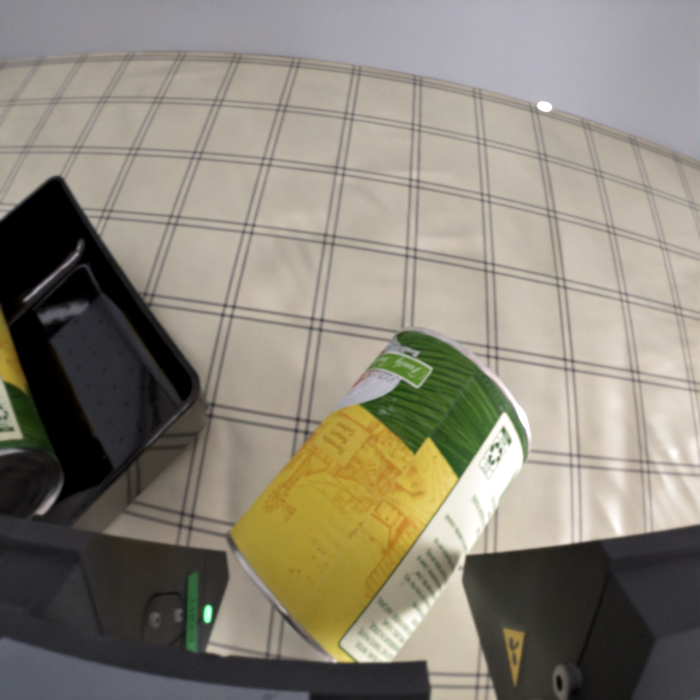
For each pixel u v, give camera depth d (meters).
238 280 0.245
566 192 0.292
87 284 0.233
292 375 0.227
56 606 0.052
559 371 0.239
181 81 0.306
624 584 0.057
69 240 0.231
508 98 0.326
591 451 0.223
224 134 0.286
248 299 0.241
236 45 0.315
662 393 0.240
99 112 0.291
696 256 0.285
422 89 0.319
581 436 0.226
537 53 0.288
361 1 0.277
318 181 0.275
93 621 0.061
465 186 0.284
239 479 0.206
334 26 0.296
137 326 0.223
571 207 0.287
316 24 0.296
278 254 0.253
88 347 0.220
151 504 0.197
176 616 0.095
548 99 0.320
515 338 0.245
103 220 0.254
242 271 0.247
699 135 0.308
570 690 0.063
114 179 0.267
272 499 0.146
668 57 0.261
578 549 0.071
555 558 0.079
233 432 0.214
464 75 0.318
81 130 0.283
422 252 0.261
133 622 0.075
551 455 0.221
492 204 0.280
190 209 0.261
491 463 0.147
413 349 0.164
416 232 0.266
